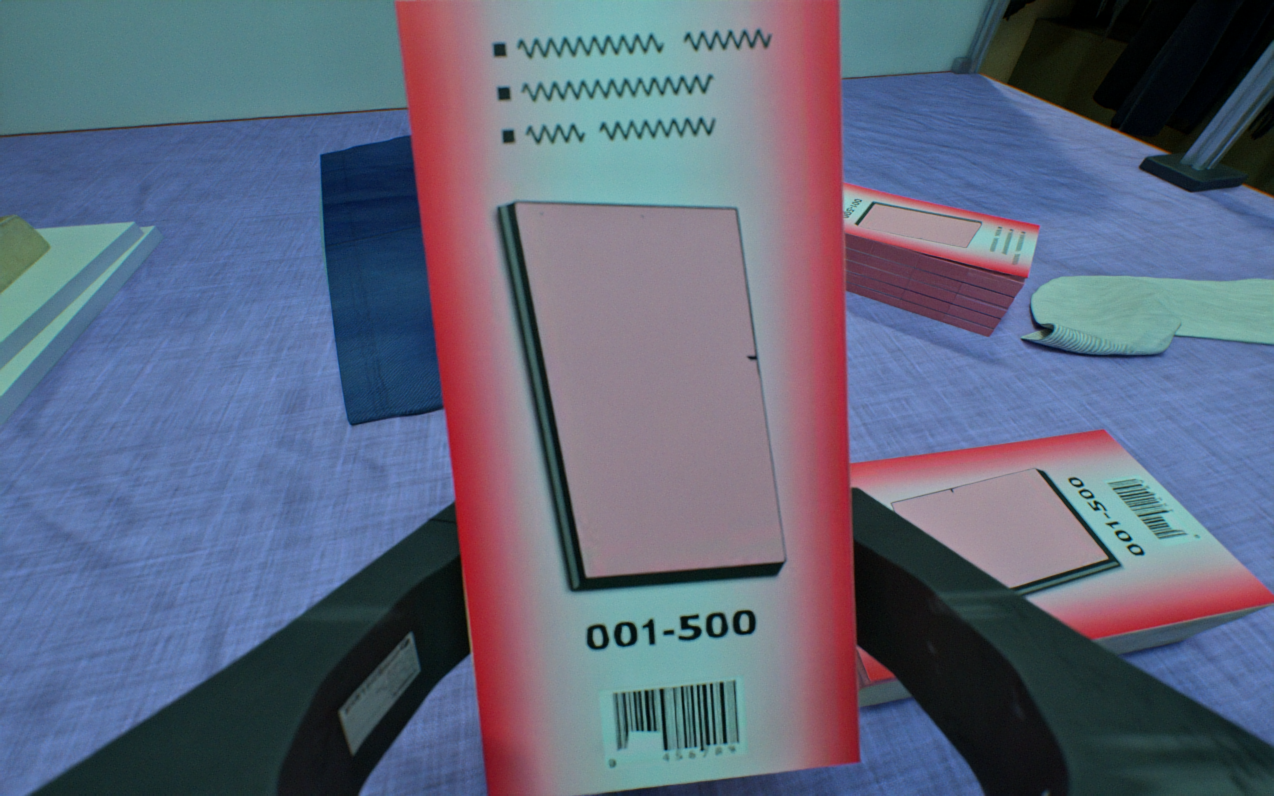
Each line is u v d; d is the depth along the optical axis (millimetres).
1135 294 332
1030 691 69
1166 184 485
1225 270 381
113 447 263
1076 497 195
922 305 337
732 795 165
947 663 86
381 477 250
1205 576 173
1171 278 373
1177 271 380
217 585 213
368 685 81
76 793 58
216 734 65
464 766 170
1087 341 307
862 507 112
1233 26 1467
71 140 556
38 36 516
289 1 539
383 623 84
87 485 247
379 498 242
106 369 304
